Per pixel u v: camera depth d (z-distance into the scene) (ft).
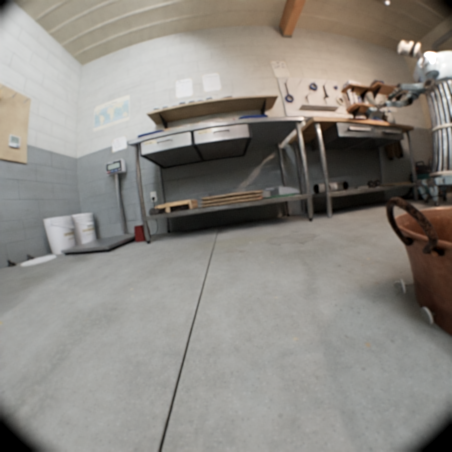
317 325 0.776
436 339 0.372
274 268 1.694
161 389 0.499
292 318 0.890
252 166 5.714
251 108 5.393
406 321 0.552
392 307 0.689
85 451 0.188
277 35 5.183
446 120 2.172
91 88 5.286
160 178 5.476
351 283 1.081
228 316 1.021
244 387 0.501
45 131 3.902
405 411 0.210
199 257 2.464
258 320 0.936
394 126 3.708
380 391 0.316
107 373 0.543
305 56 5.290
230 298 1.249
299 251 2.065
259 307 1.073
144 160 5.644
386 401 0.272
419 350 0.378
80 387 0.430
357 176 5.772
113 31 4.115
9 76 2.151
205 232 4.781
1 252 2.384
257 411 0.390
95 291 1.474
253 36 5.192
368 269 1.196
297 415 0.345
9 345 0.511
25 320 0.805
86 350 0.668
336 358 0.533
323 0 3.536
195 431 0.329
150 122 5.518
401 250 1.319
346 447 0.196
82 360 0.589
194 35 5.159
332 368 0.491
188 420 0.369
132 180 5.700
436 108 2.288
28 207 3.376
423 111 5.422
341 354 0.543
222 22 4.886
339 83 5.406
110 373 0.547
